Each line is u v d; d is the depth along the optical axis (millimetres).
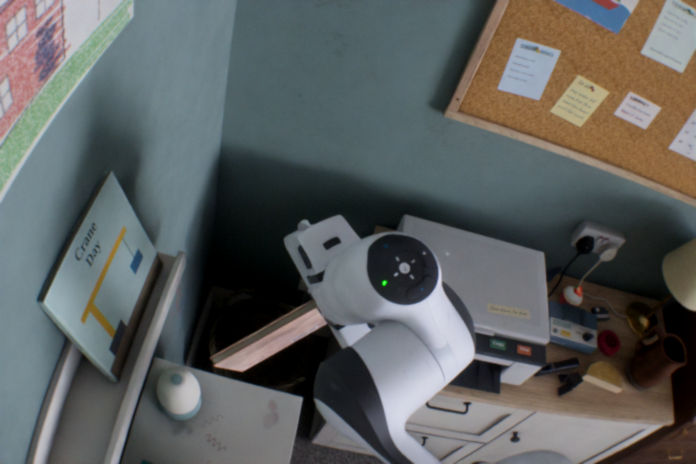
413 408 528
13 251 456
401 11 1082
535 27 1043
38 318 546
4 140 387
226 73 1251
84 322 609
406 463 506
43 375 581
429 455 518
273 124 1369
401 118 1299
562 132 1237
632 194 1360
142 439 1035
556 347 1456
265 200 1596
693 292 1308
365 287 507
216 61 1113
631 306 1599
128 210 708
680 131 1157
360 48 1166
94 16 487
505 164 1359
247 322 1924
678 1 903
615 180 1335
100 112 596
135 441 1028
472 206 1492
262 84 1277
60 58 447
